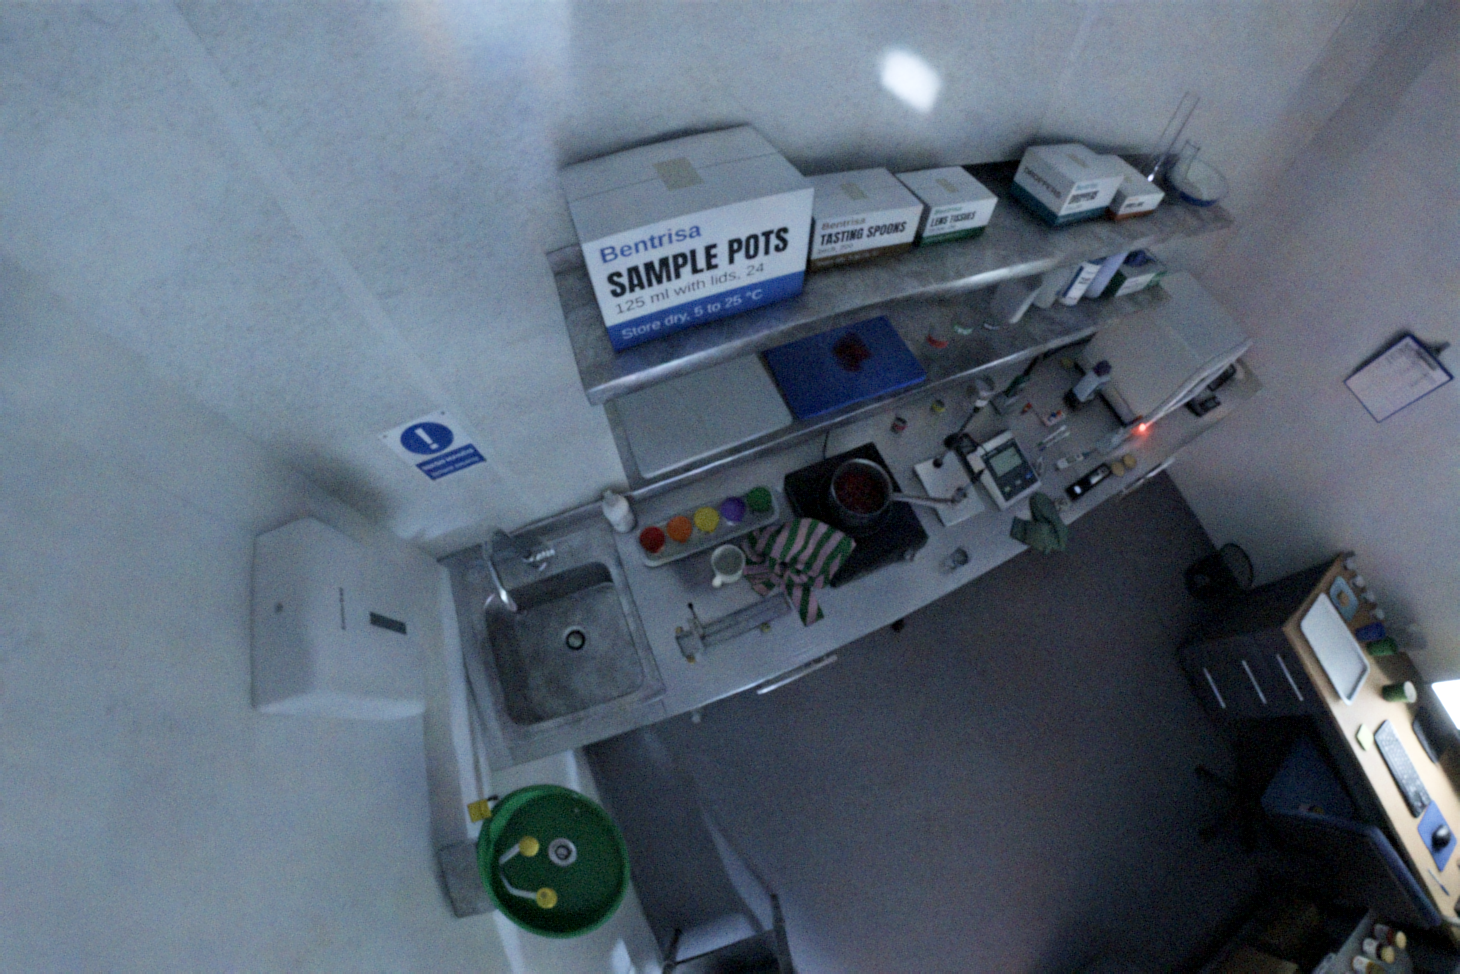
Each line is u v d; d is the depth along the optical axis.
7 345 0.258
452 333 0.690
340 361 0.628
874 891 1.501
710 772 1.771
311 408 0.666
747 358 0.958
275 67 0.304
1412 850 0.758
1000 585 2.110
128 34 0.213
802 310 0.629
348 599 0.640
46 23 0.172
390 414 0.762
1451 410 0.876
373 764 0.659
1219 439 1.889
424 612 1.071
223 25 0.252
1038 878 1.454
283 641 0.519
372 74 0.359
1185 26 0.580
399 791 0.686
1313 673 1.127
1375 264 1.001
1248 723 1.635
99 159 0.264
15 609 0.227
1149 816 1.510
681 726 1.865
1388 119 0.802
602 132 0.530
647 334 0.596
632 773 1.768
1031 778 1.673
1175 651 1.870
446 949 0.558
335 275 0.519
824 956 1.376
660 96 0.516
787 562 1.298
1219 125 0.856
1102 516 2.252
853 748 1.801
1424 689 1.008
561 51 0.427
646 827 1.658
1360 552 1.266
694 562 1.303
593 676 1.309
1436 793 0.822
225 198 0.370
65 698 0.245
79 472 0.324
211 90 0.285
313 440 0.720
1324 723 1.452
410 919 0.533
